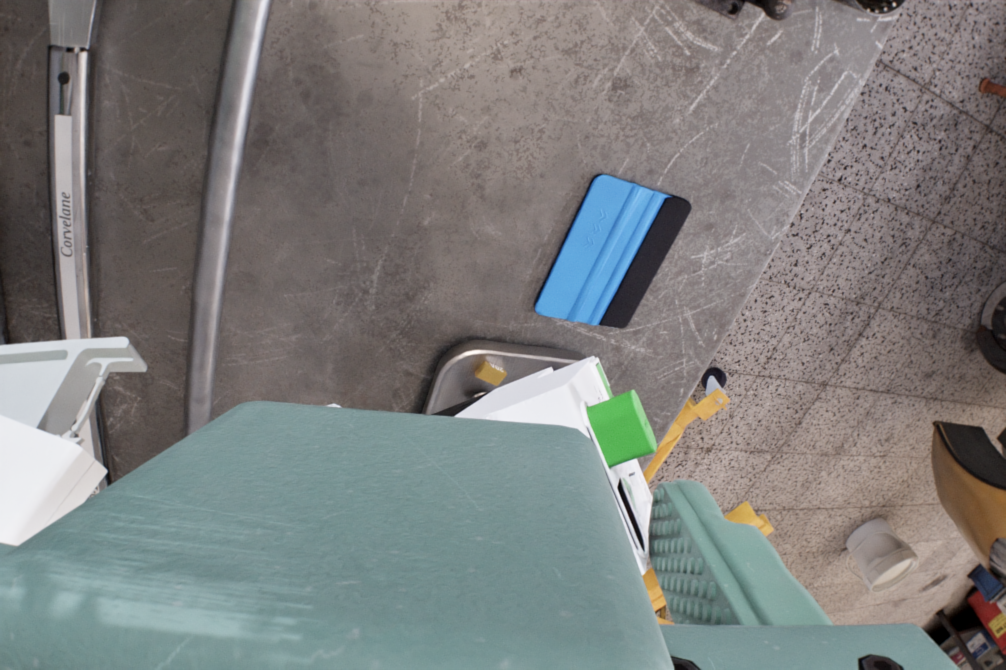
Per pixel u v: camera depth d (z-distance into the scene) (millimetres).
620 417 138
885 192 1531
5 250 320
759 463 2147
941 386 2154
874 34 353
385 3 294
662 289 446
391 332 419
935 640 4457
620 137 367
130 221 331
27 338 357
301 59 302
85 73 257
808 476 2287
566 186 380
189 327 381
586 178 380
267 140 323
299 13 287
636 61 340
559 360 436
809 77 365
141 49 278
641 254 417
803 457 2196
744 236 432
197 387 384
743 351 1777
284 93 310
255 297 380
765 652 59
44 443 171
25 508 159
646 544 148
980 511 1347
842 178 1475
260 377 417
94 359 198
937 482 1557
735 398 1897
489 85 332
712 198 407
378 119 331
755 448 2085
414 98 328
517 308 429
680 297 454
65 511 171
